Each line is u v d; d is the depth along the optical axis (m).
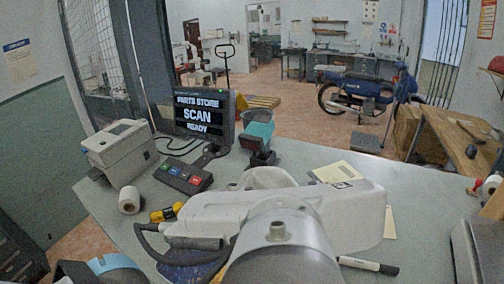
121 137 0.511
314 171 0.572
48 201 1.054
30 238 0.874
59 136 1.120
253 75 6.136
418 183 0.478
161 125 0.830
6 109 0.699
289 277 0.056
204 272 0.321
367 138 2.278
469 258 0.207
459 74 1.516
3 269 0.502
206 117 0.562
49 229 1.045
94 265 0.099
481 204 0.347
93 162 0.515
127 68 0.690
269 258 0.069
